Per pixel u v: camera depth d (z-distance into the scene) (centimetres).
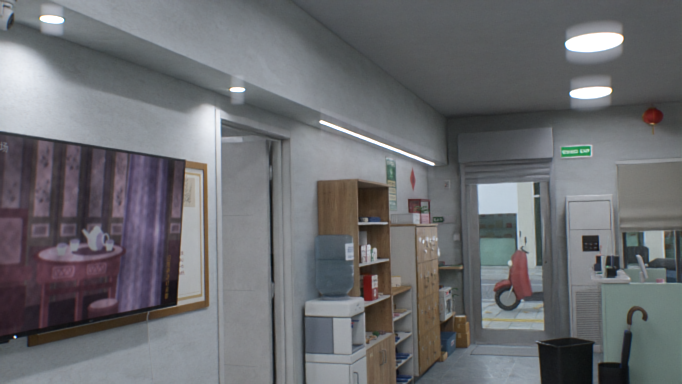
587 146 774.1
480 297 817.3
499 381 614.0
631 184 756.0
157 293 280.9
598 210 739.1
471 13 419.1
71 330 247.1
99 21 230.5
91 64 264.9
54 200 223.3
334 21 429.6
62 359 244.0
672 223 739.2
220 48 308.5
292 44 387.3
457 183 825.8
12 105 226.7
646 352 458.4
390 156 679.4
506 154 787.4
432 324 668.4
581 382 520.7
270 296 440.6
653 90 680.8
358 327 466.0
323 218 484.3
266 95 367.2
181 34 278.2
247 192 446.5
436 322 686.5
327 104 437.8
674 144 745.4
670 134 747.1
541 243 796.9
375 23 435.8
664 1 402.0
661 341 455.5
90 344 258.3
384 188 556.6
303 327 454.4
